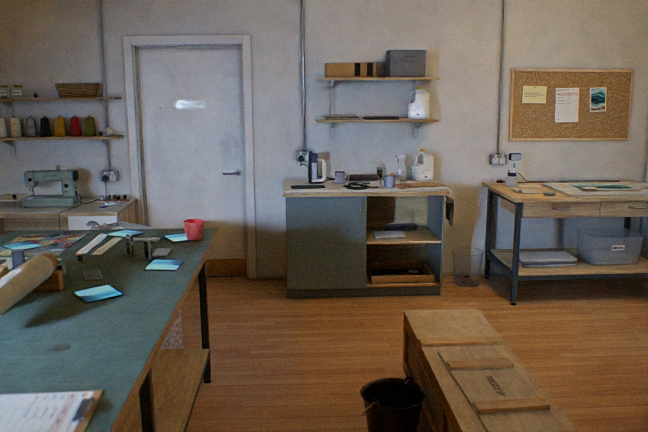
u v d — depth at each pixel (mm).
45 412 1541
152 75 5424
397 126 5503
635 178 5685
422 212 5613
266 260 5684
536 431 2364
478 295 5222
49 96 5326
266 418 3288
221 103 5495
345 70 5120
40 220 5464
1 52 5238
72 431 1455
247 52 5313
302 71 5360
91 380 1723
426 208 5607
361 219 5019
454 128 5527
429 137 5533
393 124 5498
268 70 5365
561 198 4778
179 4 5229
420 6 5316
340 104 5446
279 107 5429
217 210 5674
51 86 5311
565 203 4839
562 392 3535
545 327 4508
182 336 4098
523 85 5469
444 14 5337
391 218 5611
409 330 3527
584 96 5509
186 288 2538
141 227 3964
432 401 3031
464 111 5503
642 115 5576
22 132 5373
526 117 5524
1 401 1593
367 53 5373
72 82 5312
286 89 5402
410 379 3101
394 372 3818
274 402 3458
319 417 3296
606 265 5131
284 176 5545
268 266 5695
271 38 5315
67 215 4882
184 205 5653
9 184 5454
